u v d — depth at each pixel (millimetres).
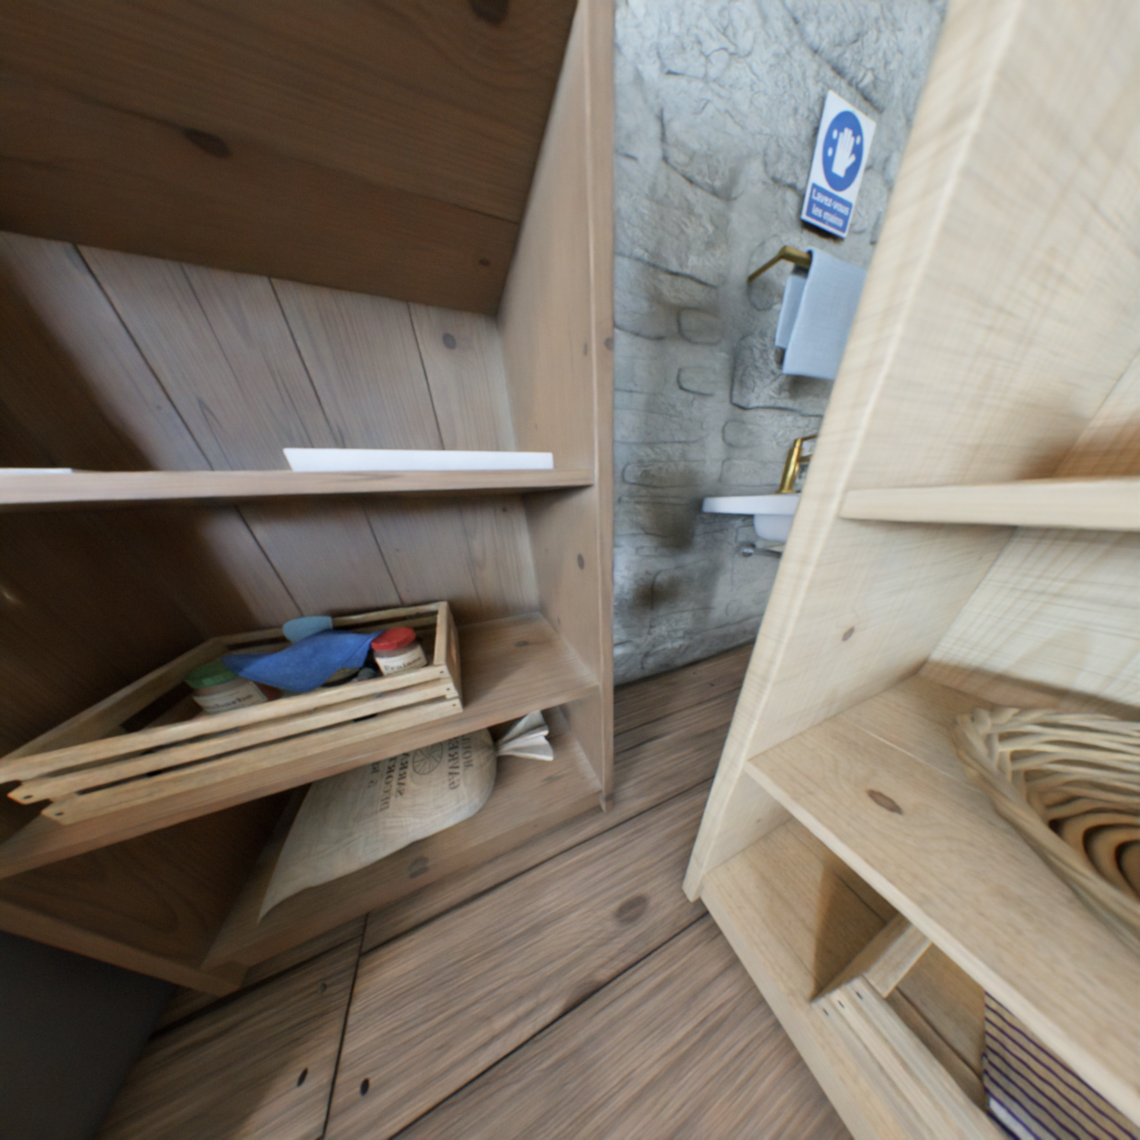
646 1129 298
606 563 330
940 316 130
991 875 189
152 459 376
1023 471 240
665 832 556
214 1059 347
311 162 236
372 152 231
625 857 521
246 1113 315
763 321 644
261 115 207
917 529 211
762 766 270
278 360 382
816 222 581
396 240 309
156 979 381
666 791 633
